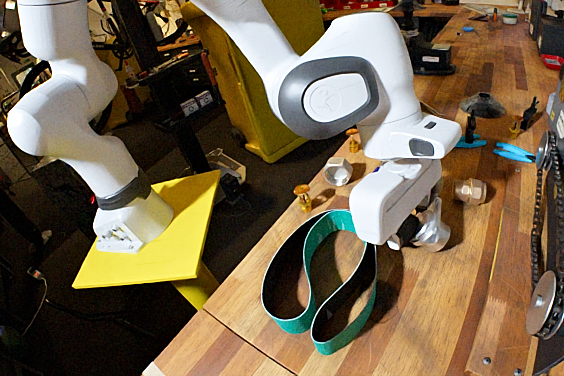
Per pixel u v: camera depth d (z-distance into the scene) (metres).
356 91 0.284
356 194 0.357
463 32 1.347
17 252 2.197
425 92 0.849
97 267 0.576
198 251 0.549
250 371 0.353
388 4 2.401
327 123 0.294
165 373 0.368
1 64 7.671
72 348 1.313
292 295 0.432
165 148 2.975
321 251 0.484
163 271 0.528
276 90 0.313
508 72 0.865
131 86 1.296
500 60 0.962
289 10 1.759
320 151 2.228
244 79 1.789
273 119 2.065
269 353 0.368
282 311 0.415
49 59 0.343
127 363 1.210
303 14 1.838
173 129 1.508
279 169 2.166
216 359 0.375
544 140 0.379
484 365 0.271
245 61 1.735
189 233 0.595
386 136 0.328
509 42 1.126
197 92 4.343
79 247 2.010
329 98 0.284
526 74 0.831
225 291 0.463
